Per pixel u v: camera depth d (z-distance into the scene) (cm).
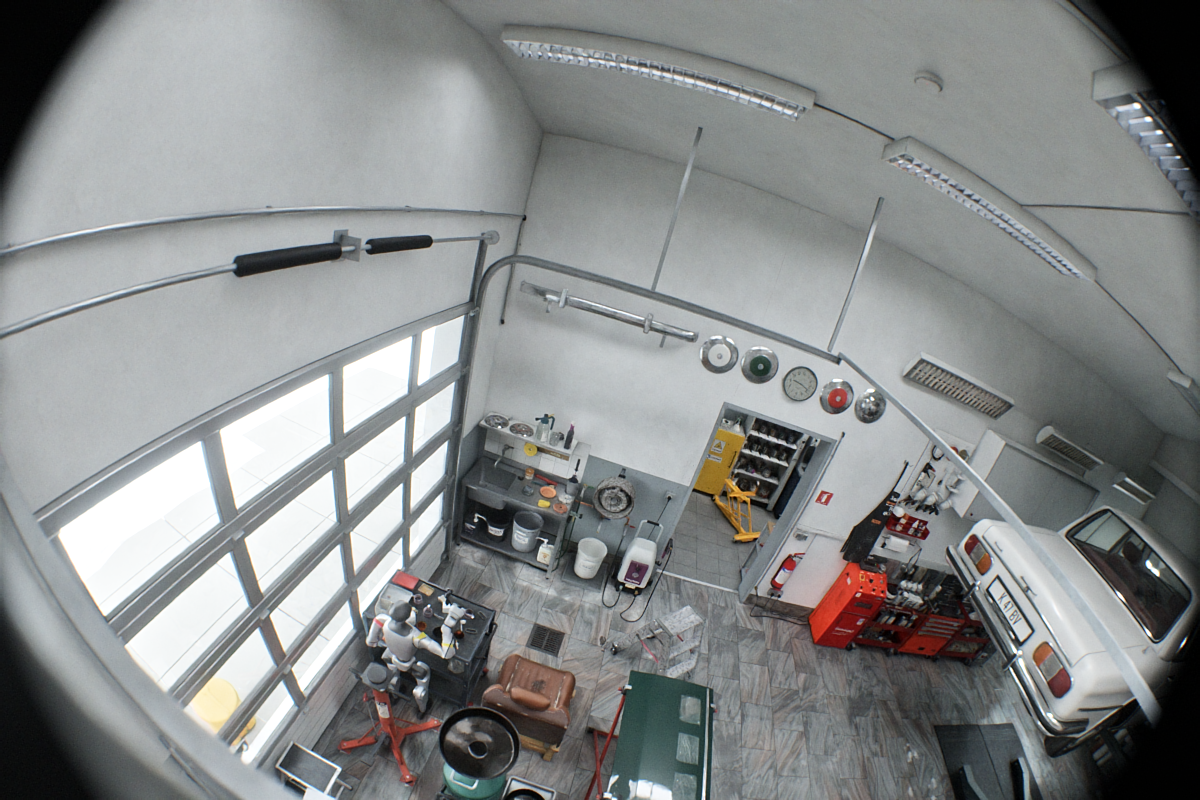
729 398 386.0
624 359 391.1
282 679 173.0
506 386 421.9
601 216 349.1
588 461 435.2
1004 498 326.4
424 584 288.1
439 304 272.4
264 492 150.2
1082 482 296.2
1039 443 319.6
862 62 110.8
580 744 280.6
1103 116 51.3
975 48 67.7
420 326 248.3
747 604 467.4
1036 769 233.4
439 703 280.9
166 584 97.5
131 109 51.1
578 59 189.6
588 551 465.7
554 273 374.0
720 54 152.3
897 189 218.2
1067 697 111.2
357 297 186.6
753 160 269.3
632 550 428.1
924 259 300.8
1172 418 220.6
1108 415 294.1
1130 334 175.7
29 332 43.8
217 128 80.9
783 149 236.5
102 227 56.4
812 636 431.3
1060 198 111.2
